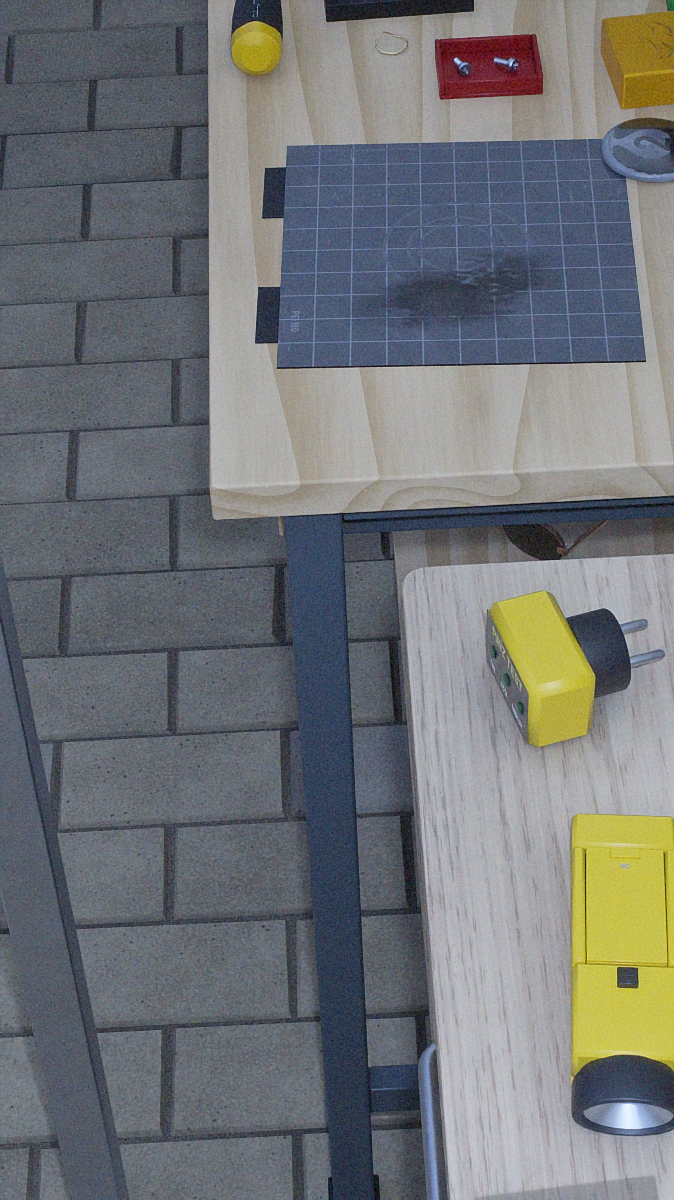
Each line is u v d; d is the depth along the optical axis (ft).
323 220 4.279
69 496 7.521
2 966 6.290
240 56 4.536
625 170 4.319
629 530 6.425
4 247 8.373
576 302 4.096
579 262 4.170
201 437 7.662
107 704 6.902
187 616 7.124
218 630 7.079
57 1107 4.875
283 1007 6.170
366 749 6.746
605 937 3.026
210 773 6.708
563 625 3.327
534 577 3.571
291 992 6.216
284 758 6.756
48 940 4.442
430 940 3.132
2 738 4.008
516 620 3.335
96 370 7.909
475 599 3.545
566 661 3.279
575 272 4.151
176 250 8.347
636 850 3.112
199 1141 5.909
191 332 8.016
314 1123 5.936
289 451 3.875
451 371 3.993
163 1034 6.135
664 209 4.268
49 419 7.754
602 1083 2.880
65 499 7.507
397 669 6.969
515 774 3.314
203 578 7.229
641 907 3.055
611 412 3.909
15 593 7.220
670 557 3.588
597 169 4.350
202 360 7.918
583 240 4.211
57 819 6.639
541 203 4.288
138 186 8.578
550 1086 2.972
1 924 6.388
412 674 3.448
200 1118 5.953
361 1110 5.369
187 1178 5.840
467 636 3.495
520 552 6.385
